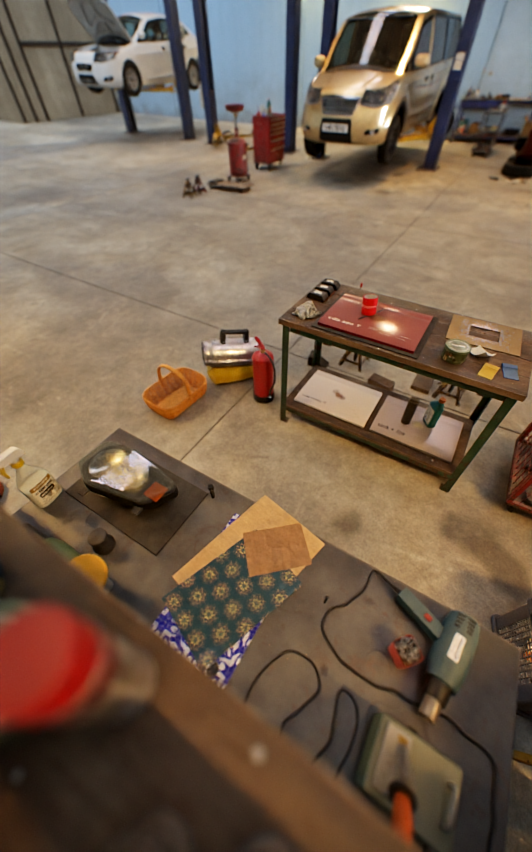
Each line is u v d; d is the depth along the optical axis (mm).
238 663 848
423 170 7824
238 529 1084
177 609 930
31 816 310
